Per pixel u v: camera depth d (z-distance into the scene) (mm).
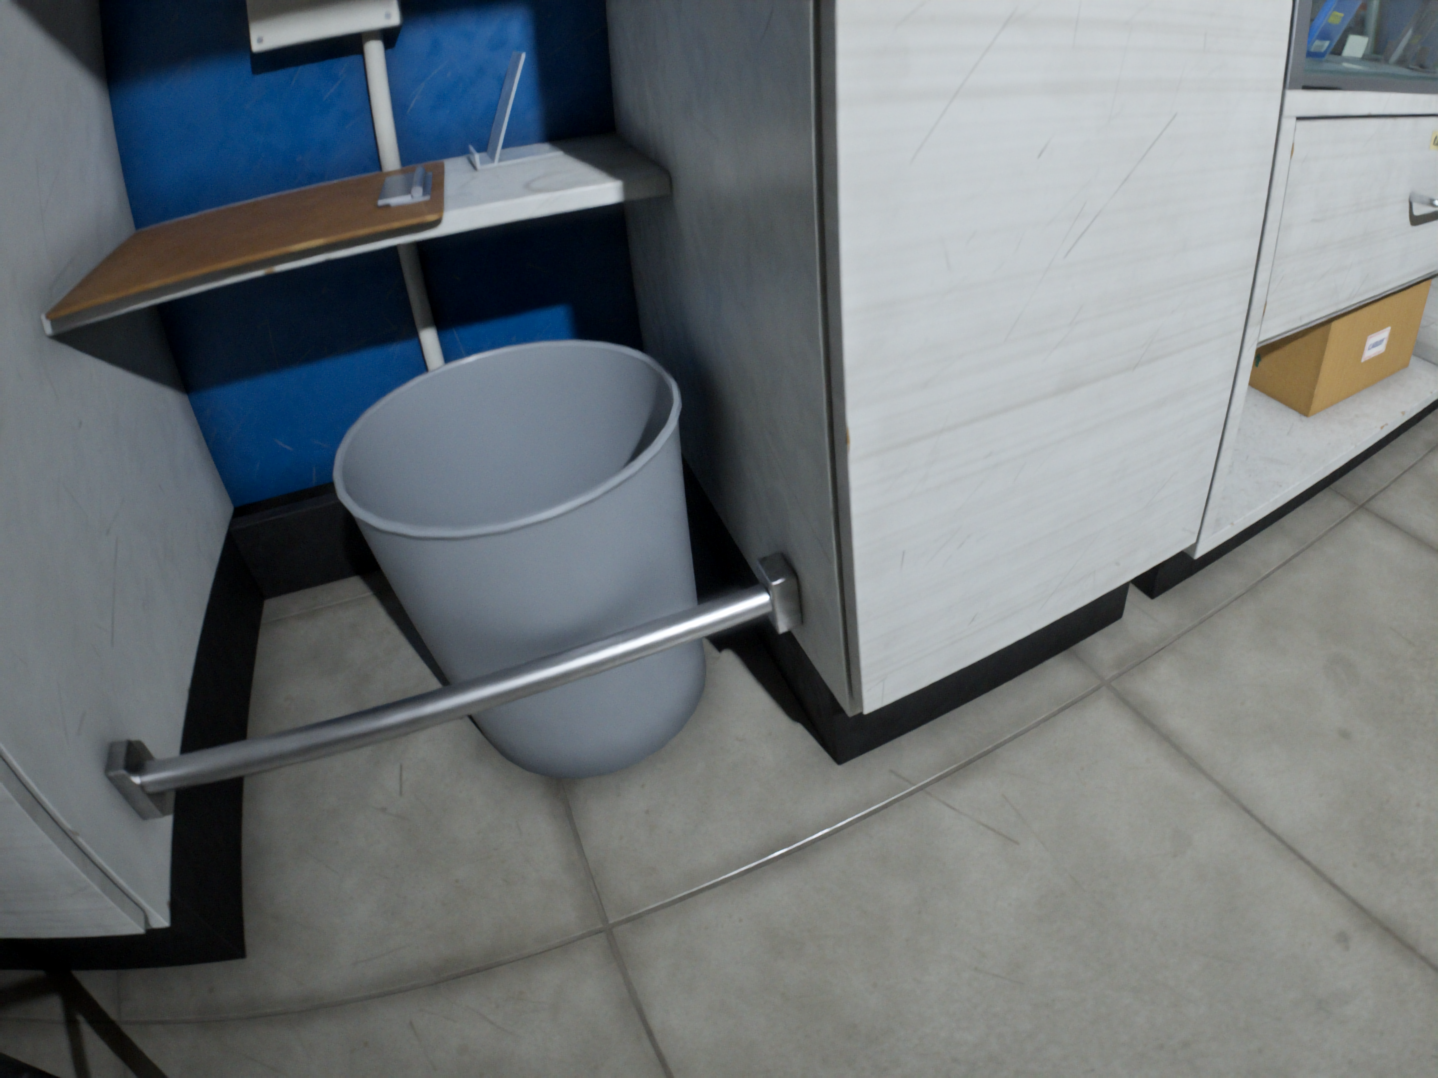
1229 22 421
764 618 631
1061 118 377
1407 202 647
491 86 651
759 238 414
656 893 441
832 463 400
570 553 430
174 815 307
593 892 434
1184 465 571
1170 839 495
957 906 450
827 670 504
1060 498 494
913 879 469
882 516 410
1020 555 494
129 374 439
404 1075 272
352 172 600
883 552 421
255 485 625
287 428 633
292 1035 261
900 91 322
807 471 432
